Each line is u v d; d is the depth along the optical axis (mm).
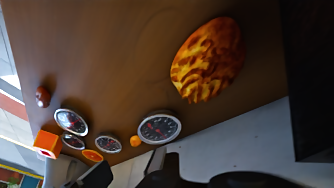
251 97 133
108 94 171
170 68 126
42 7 106
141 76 139
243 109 147
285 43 53
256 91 126
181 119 182
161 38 107
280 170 115
